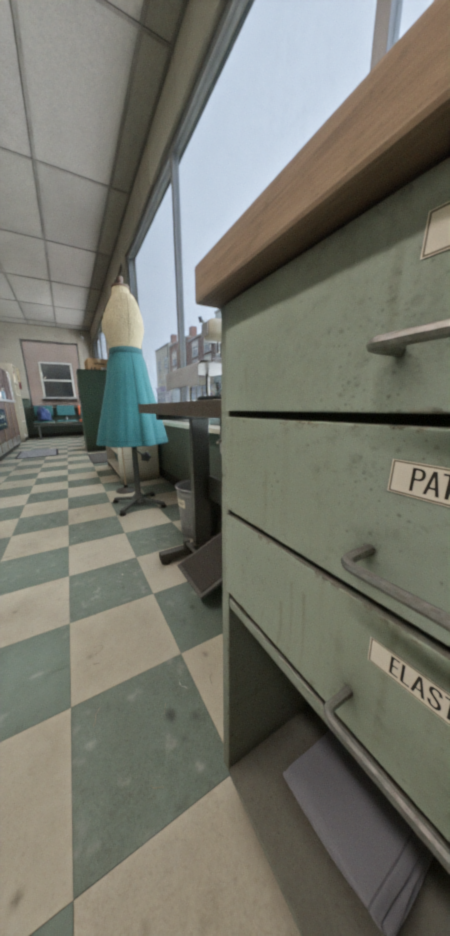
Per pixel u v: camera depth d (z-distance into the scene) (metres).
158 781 0.530
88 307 5.413
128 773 0.542
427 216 0.127
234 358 0.282
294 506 0.231
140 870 0.428
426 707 0.156
